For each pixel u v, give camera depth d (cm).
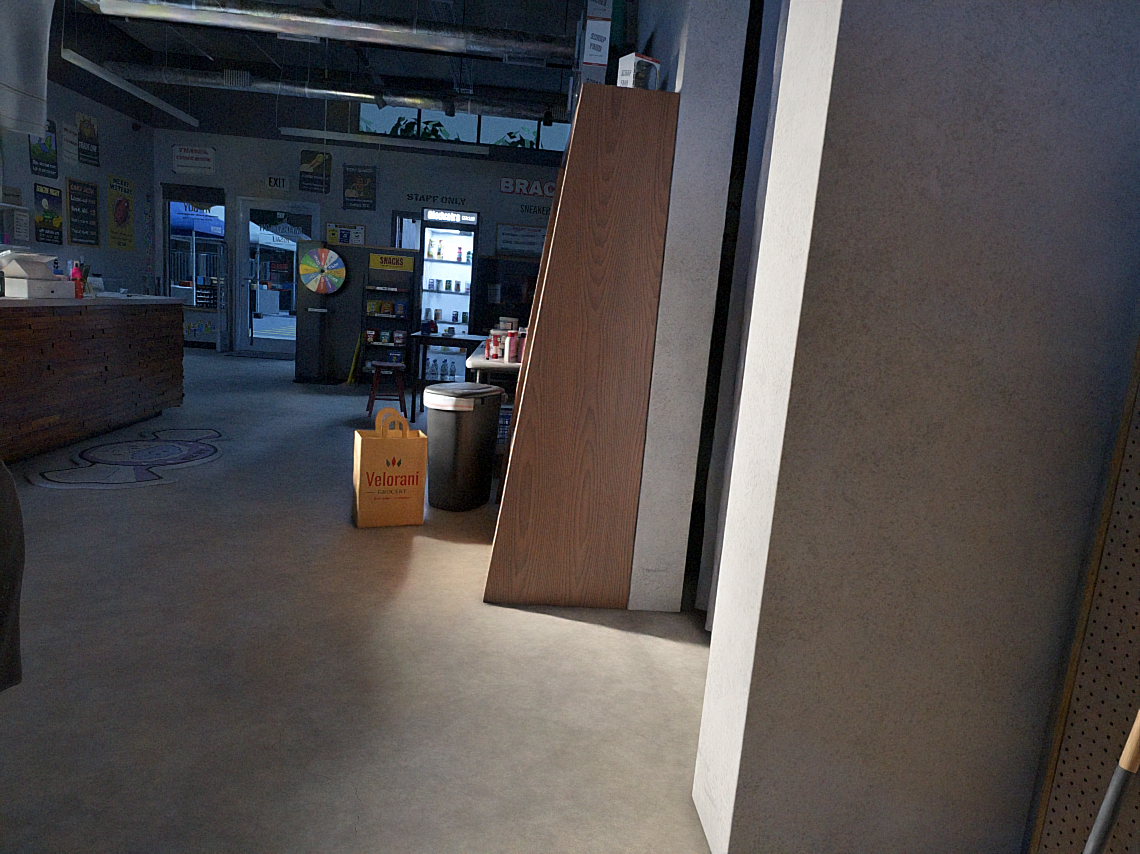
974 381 127.4
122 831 142.9
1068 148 121.5
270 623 233.5
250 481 391.4
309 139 996.6
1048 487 131.8
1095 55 119.1
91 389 434.8
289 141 995.4
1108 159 122.2
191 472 399.3
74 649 208.1
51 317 393.1
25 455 396.4
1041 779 140.7
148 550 284.9
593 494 258.4
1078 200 123.1
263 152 995.7
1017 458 130.4
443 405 354.7
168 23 738.8
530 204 1030.2
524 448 253.9
